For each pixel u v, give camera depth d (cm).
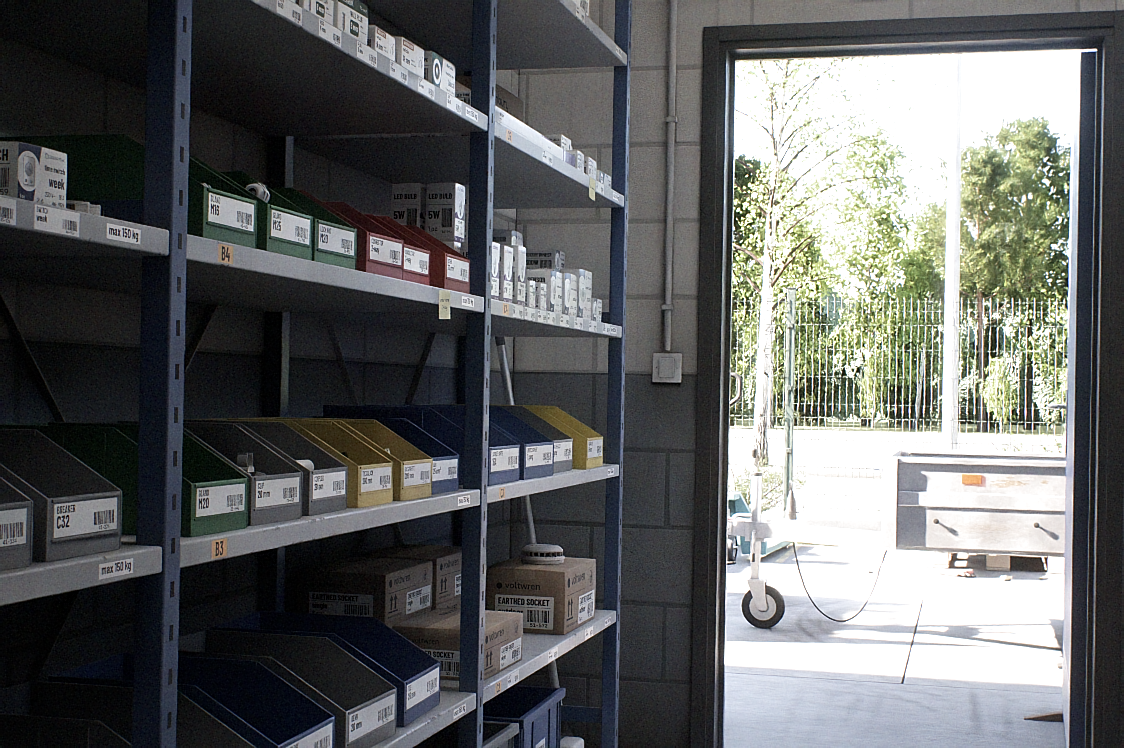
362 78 248.0
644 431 465.5
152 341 180.6
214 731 212.6
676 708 461.9
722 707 466.2
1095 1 435.4
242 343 299.3
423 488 269.8
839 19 452.8
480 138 297.0
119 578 170.7
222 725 212.3
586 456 380.0
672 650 462.5
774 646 674.6
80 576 163.2
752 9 459.4
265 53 230.8
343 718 238.7
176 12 180.5
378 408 312.8
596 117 470.4
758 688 576.7
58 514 163.0
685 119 463.7
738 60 468.4
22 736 196.1
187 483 190.8
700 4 463.1
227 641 266.8
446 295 274.6
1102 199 433.7
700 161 462.4
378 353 367.6
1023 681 601.9
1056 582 935.6
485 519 298.5
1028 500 649.5
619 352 412.5
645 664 464.5
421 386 397.2
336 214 243.7
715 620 458.9
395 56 258.1
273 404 306.8
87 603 248.1
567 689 470.2
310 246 221.9
